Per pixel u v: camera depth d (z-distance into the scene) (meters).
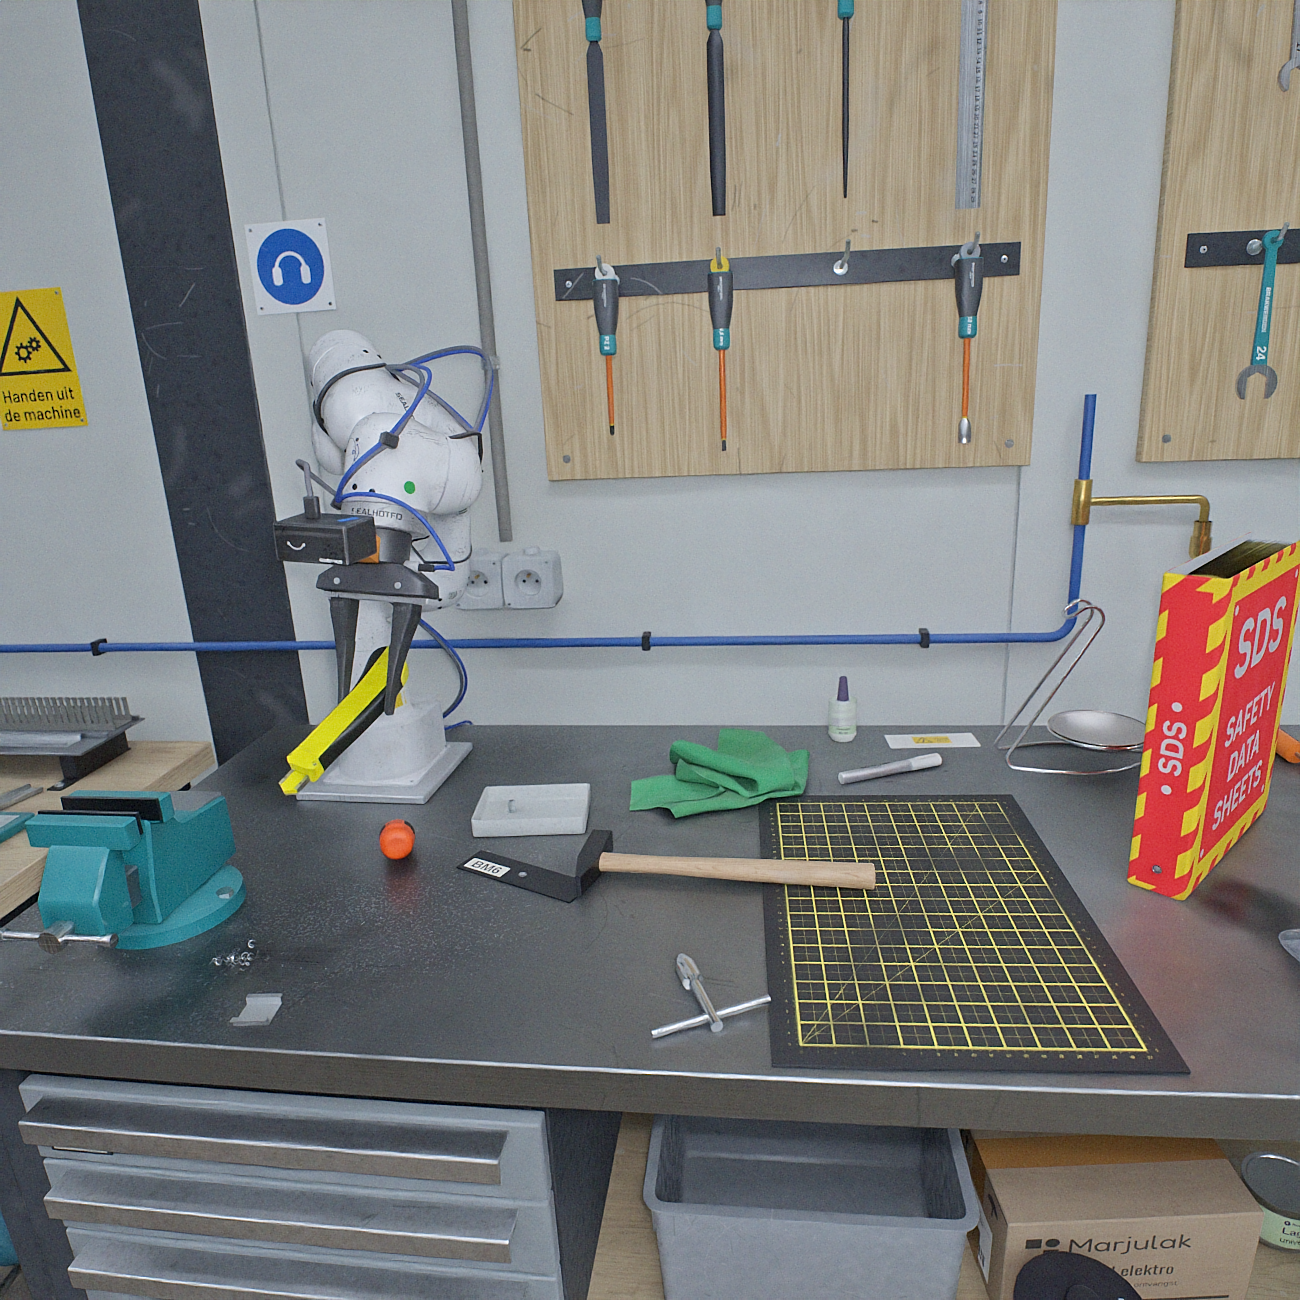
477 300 1.242
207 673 1.458
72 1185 0.817
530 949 0.824
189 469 1.360
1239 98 1.050
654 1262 1.210
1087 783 1.089
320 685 1.443
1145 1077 0.638
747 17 1.089
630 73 1.122
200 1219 0.785
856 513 1.264
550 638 1.354
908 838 0.979
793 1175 1.328
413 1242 0.760
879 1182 1.308
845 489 1.256
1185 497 1.184
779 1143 1.353
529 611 1.364
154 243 1.268
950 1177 1.128
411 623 0.807
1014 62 1.069
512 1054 0.694
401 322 1.263
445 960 0.813
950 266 1.139
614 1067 0.676
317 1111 0.775
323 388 0.864
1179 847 0.832
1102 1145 1.156
